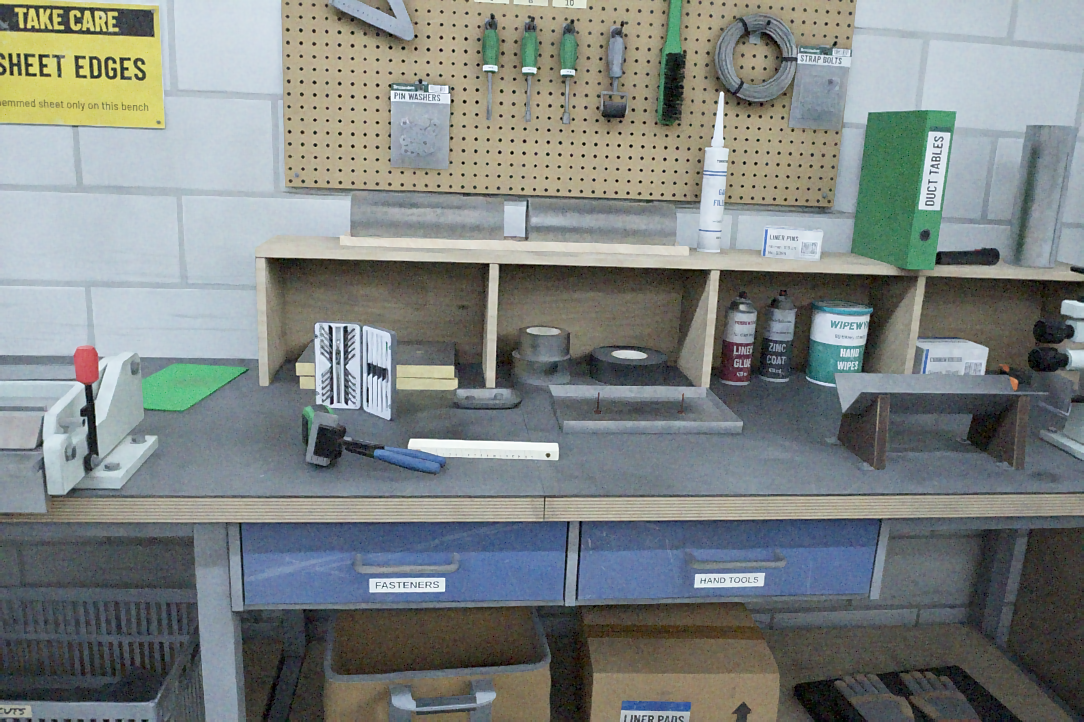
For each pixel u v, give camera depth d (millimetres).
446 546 1273
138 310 1857
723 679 1605
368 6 1717
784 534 1329
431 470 1263
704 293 1776
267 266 1660
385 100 1793
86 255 1819
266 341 1671
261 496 1195
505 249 1735
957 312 2027
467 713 1522
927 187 1696
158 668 1804
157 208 1812
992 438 1473
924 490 1314
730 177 1909
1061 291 1979
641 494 1256
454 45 1781
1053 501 1336
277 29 1753
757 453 1443
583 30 1801
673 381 1857
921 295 1794
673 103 1796
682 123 1870
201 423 1466
